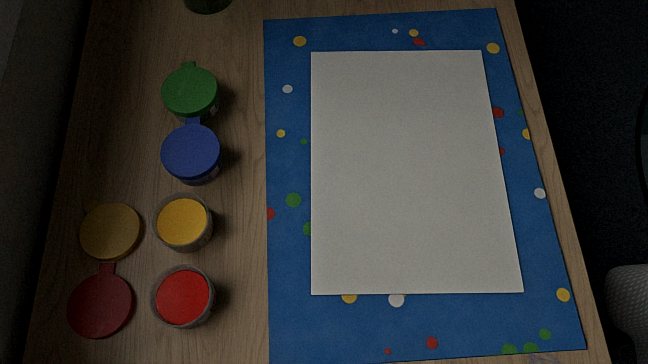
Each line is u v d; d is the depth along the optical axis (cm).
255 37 61.1
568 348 45.6
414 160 53.5
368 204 51.4
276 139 54.8
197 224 48.3
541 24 153.6
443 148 54.1
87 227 50.0
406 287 47.8
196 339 46.3
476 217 50.8
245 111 56.7
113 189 52.7
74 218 51.4
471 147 54.1
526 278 48.3
